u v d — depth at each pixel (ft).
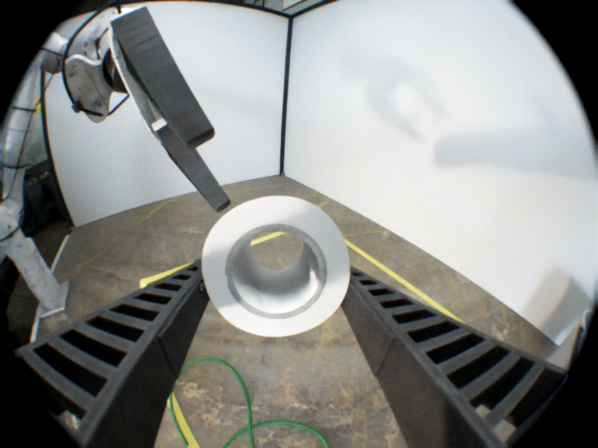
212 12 1.747
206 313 1.305
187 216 2.467
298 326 0.240
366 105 2.193
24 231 4.088
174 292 0.174
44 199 5.243
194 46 1.964
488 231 1.437
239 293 0.227
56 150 1.314
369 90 2.071
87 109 0.365
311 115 3.016
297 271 0.348
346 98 2.384
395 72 1.706
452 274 1.775
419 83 1.554
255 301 0.246
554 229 0.785
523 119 0.826
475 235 1.570
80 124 1.459
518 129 0.908
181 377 0.859
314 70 2.610
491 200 1.350
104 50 0.274
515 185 1.097
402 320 0.169
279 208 0.220
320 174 3.288
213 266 0.221
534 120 0.729
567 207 0.627
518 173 1.041
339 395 0.875
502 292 1.342
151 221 2.292
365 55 1.882
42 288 0.727
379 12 1.413
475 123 1.259
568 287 0.609
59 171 1.466
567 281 0.630
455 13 0.796
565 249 0.674
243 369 0.989
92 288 1.210
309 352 1.129
